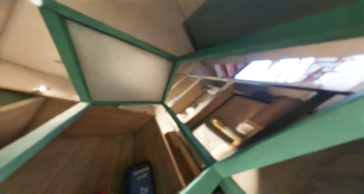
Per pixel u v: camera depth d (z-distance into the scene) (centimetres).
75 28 25.6
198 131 72.0
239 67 351.2
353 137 8.3
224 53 21.7
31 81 89.5
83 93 35.8
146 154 65.2
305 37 11.1
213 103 82.3
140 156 68.6
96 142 68.2
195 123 99.8
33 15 85.9
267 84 49.0
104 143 71.0
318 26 10.1
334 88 73.3
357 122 8.2
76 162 51.3
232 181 19.5
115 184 51.8
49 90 83.6
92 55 31.3
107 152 65.9
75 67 29.3
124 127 82.8
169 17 137.1
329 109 9.6
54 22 21.8
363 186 12.4
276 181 22.8
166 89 57.9
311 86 142.5
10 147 16.2
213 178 19.3
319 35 10.3
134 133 98.5
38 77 100.5
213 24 102.1
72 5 92.0
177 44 172.0
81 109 33.1
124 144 80.5
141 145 76.8
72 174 46.1
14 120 34.2
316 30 10.2
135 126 90.1
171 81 54.0
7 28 84.4
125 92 47.5
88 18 23.8
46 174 41.6
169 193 39.0
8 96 32.1
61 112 48.1
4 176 13.8
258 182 26.7
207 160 23.7
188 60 37.4
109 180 51.9
